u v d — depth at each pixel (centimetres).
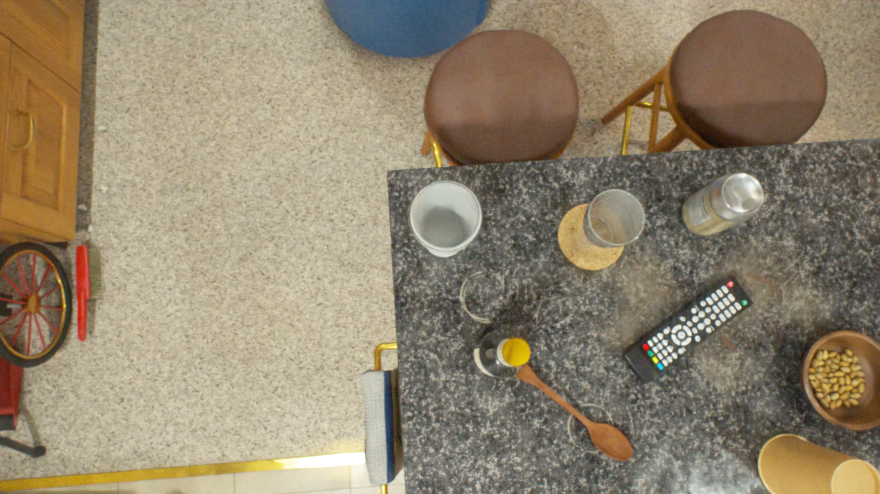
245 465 167.2
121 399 170.2
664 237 87.4
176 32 191.3
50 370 171.4
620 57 192.1
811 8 196.4
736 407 83.1
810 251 87.4
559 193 88.4
